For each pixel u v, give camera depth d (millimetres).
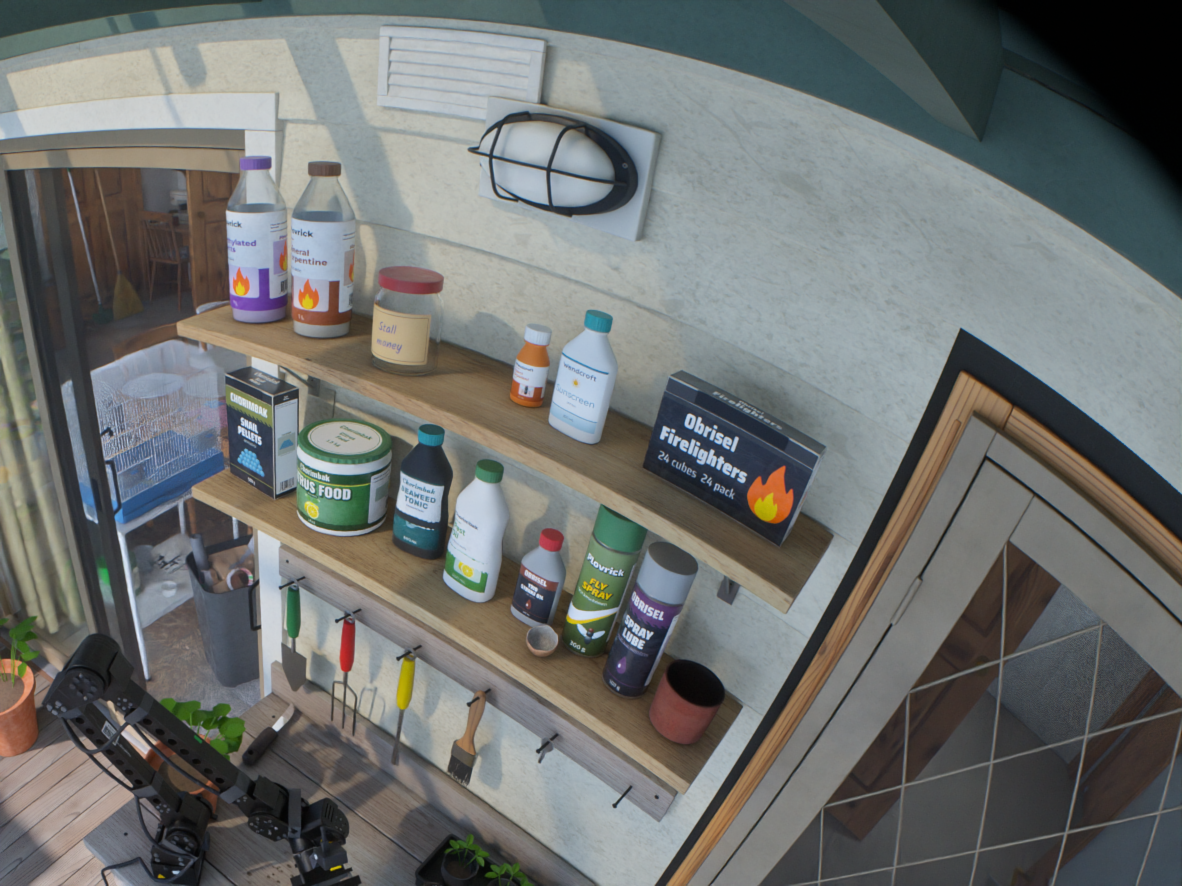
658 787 1163
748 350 634
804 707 894
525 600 998
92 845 1608
